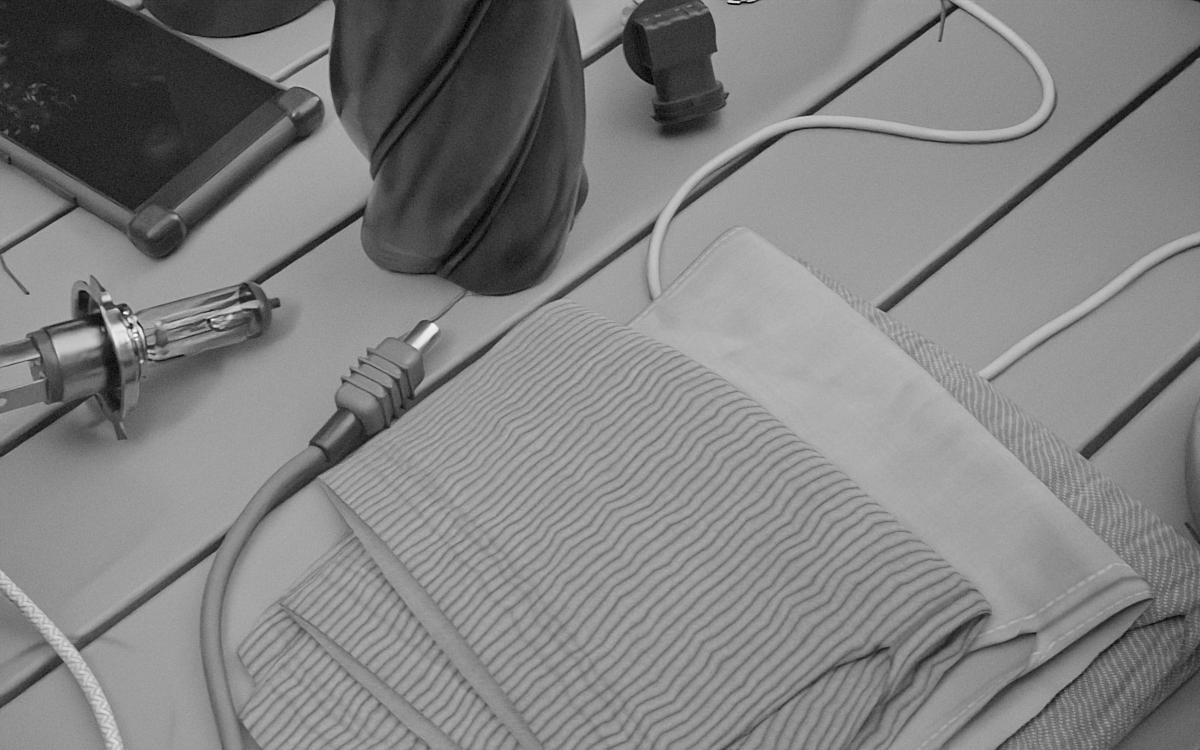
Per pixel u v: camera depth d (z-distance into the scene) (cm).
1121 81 56.0
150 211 54.7
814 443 45.4
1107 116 55.1
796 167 54.9
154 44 60.4
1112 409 47.4
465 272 52.4
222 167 56.0
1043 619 40.7
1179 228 51.6
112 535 48.0
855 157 54.9
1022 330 49.6
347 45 46.5
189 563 47.4
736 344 47.7
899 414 45.0
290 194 56.4
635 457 44.7
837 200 53.7
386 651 43.5
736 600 41.7
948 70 57.2
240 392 51.0
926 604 40.2
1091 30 57.8
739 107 57.0
